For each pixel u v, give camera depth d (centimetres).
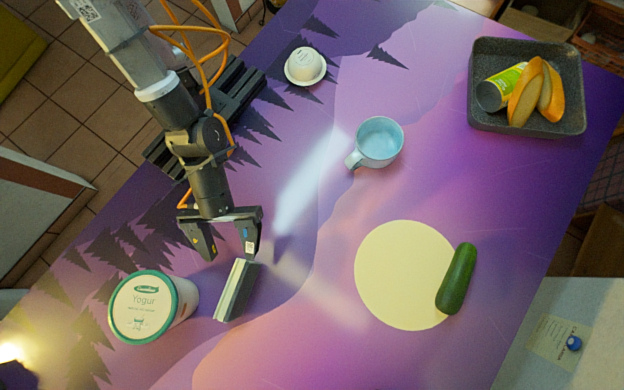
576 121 63.4
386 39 76.6
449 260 59.9
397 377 54.4
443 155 66.5
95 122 178.0
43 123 180.0
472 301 57.4
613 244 120.7
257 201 65.9
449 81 71.9
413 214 63.0
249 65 76.7
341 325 57.5
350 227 63.0
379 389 54.1
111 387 56.7
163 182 68.5
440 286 56.0
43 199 141.0
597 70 70.5
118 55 33.3
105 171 168.0
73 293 62.3
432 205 63.3
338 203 64.7
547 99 64.3
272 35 79.1
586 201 140.6
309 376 55.3
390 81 72.9
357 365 55.4
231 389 55.4
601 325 61.8
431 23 77.3
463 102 70.1
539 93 62.6
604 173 138.1
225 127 44.5
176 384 56.2
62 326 60.5
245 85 71.0
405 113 70.1
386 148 67.1
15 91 188.2
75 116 180.1
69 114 181.0
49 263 154.3
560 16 163.6
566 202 61.9
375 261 60.7
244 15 185.9
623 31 160.2
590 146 65.1
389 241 61.7
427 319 57.0
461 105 69.9
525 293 57.3
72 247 65.2
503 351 54.7
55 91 186.7
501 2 147.7
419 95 71.3
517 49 70.2
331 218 63.8
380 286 59.2
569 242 142.6
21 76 189.0
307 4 81.6
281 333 57.7
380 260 60.7
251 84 70.2
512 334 55.4
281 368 56.0
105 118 178.4
